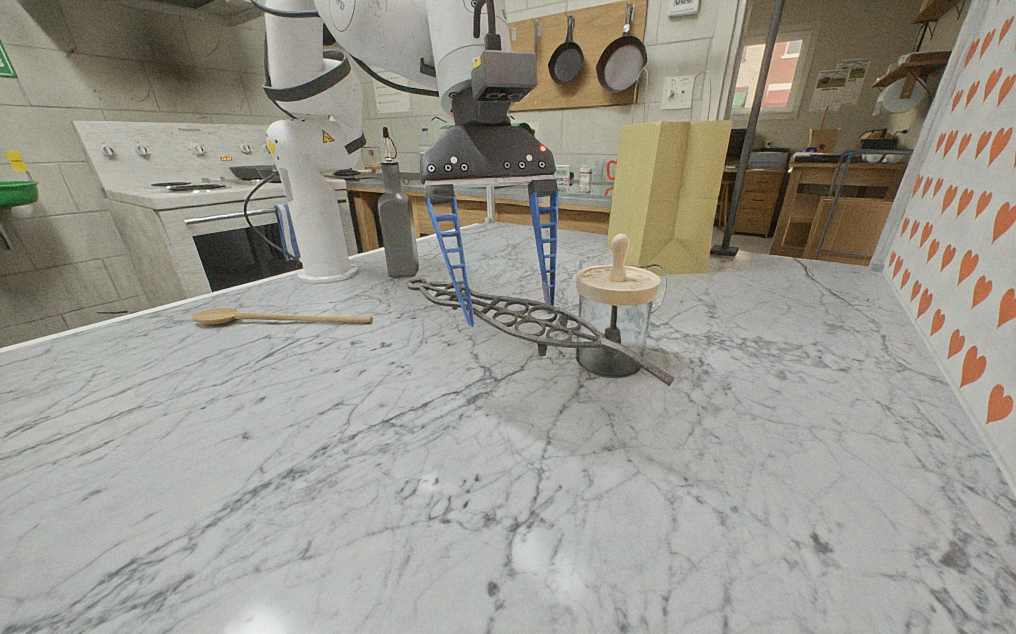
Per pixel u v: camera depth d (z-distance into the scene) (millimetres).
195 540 295
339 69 710
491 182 375
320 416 427
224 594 259
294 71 663
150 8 1717
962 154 613
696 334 598
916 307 628
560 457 369
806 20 4220
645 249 838
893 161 2877
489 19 293
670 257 850
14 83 1474
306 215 784
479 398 454
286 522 308
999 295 420
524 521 307
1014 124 484
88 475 354
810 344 565
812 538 292
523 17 1800
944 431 396
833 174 3047
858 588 259
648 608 249
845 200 2763
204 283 1527
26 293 1613
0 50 1432
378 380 491
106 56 1649
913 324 622
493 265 939
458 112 360
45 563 280
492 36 297
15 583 267
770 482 339
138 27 1707
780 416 420
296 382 488
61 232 1655
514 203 1476
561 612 248
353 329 625
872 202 2686
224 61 1981
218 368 521
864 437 389
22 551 288
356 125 791
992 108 554
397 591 260
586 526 303
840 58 4180
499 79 288
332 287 808
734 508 316
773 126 4687
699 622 242
